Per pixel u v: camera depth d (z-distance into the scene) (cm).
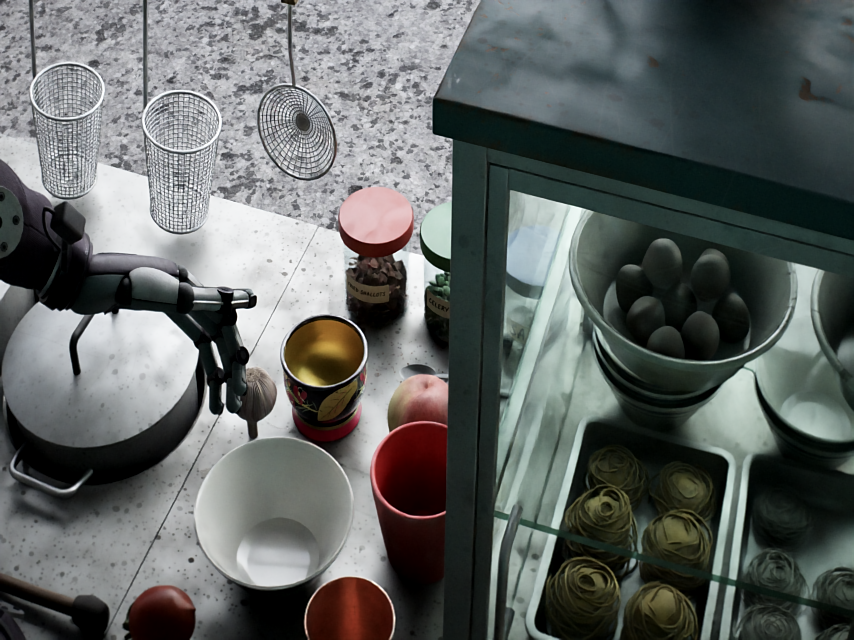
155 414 131.3
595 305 101.3
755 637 109.8
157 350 136.5
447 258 139.8
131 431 129.5
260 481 125.3
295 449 125.4
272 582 120.6
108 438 128.7
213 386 113.8
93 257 106.0
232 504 123.6
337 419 133.2
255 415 130.5
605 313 102.8
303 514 125.2
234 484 124.0
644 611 111.9
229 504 123.3
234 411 112.3
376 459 120.2
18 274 101.9
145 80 151.6
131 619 112.4
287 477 125.6
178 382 134.5
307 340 138.7
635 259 107.0
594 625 113.1
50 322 139.3
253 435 135.2
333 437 134.9
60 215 96.5
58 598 117.0
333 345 139.4
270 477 125.6
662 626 110.5
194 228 157.0
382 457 121.5
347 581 112.0
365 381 134.7
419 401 128.4
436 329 146.2
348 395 132.1
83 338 136.8
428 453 124.4
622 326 101.7
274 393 131.5
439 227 143.5
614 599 113.0
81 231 97.7
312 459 124.8
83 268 104.3
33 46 156.2
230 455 124.0
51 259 103.2
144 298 106.5
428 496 126.5
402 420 128.8
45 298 104.2
